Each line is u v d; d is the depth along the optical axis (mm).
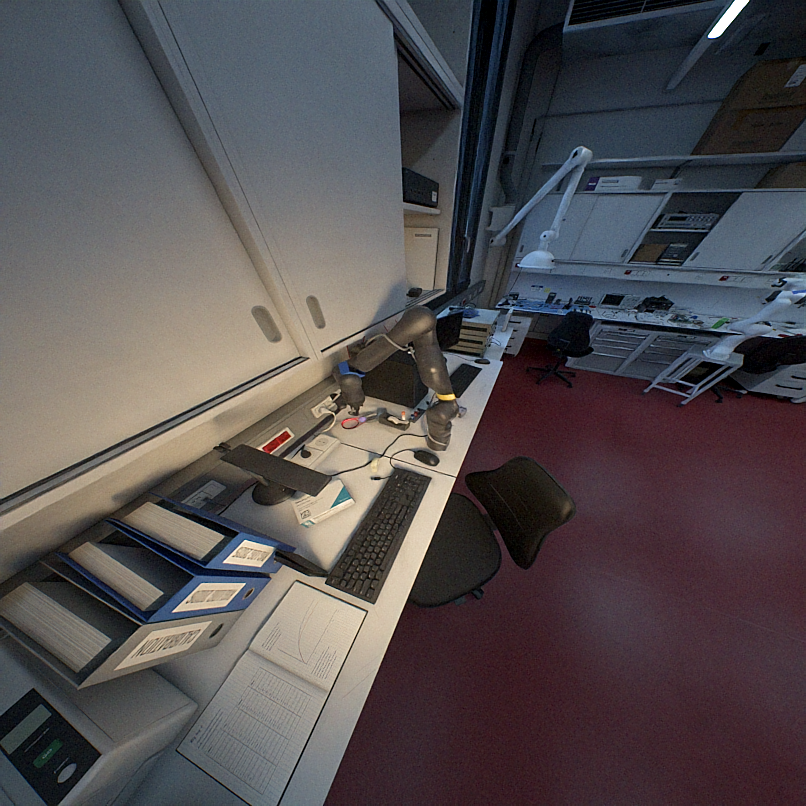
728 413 2530
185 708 442
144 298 305
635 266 2646
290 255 437
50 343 254
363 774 812
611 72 1971
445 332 1536
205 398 412
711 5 1351
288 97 350
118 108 241
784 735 895
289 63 337
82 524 548
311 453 932
